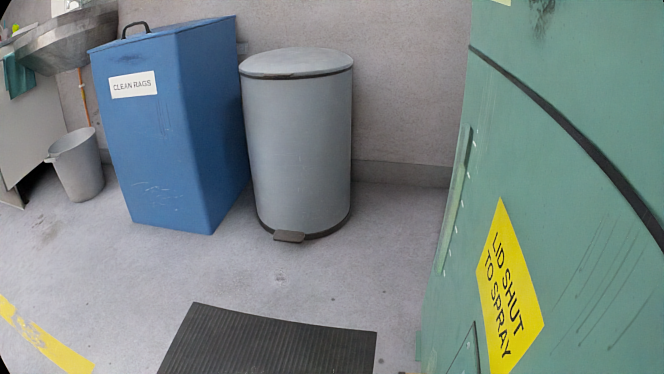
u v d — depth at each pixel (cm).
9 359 49.7
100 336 69.1
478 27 36.8
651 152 8.8
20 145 111.8
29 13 108.3
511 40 25.8
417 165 130.3
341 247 105.4
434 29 102.5
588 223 14.0
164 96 83.8
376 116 122.8
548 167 19.6
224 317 80.6
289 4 104.9
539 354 16.6
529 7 20.7
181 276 92.5
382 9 101.8
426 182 133.6
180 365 66.5
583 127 14.9
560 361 13.8
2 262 83.3
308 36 110.5
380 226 114.0
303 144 90.9
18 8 105.6
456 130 120.5
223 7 107.4
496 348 24.2
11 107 100.6
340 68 85.3
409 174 132.9
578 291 13.9
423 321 65.7
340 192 106.1
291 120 86.9
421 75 112.0
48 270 86.2
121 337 70.5
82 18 89.3
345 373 68.0
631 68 9.6
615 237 11.3
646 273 8.5
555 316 15.9
